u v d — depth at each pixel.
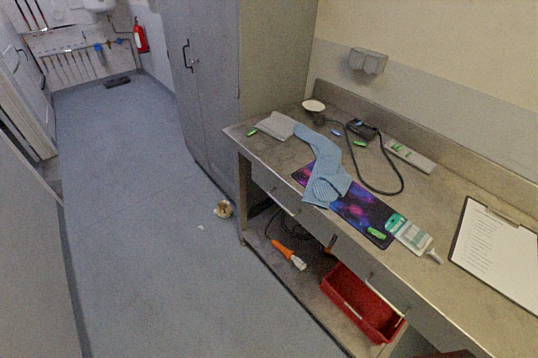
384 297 0.537
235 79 0.921
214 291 1.279
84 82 3.394
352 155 0.785
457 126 0.697
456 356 0.466
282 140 0.840
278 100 1.106
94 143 2.317
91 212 1.650
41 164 2.051
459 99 0.659
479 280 0.459
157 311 1.176
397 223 0.579
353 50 0.825
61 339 0.842
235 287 1.301
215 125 1.285
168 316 1.161
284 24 0.854
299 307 1.222
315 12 0.911
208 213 1.693
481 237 0.542
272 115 0.942
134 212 1.671
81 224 1.564
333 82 1.034
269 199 1.807
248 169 1.282
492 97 0.586
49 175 1.934
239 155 0.948
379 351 0.896
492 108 0.597
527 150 0.566
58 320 0.894
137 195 1.796
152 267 1.365
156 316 1.156
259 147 0.812
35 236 1.068
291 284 1.131
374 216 0.598
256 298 1.257
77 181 1.890
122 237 1.508
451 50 0.618
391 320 0.986
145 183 1.897
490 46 0.540
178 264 1.391
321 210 0.615
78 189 1.820
